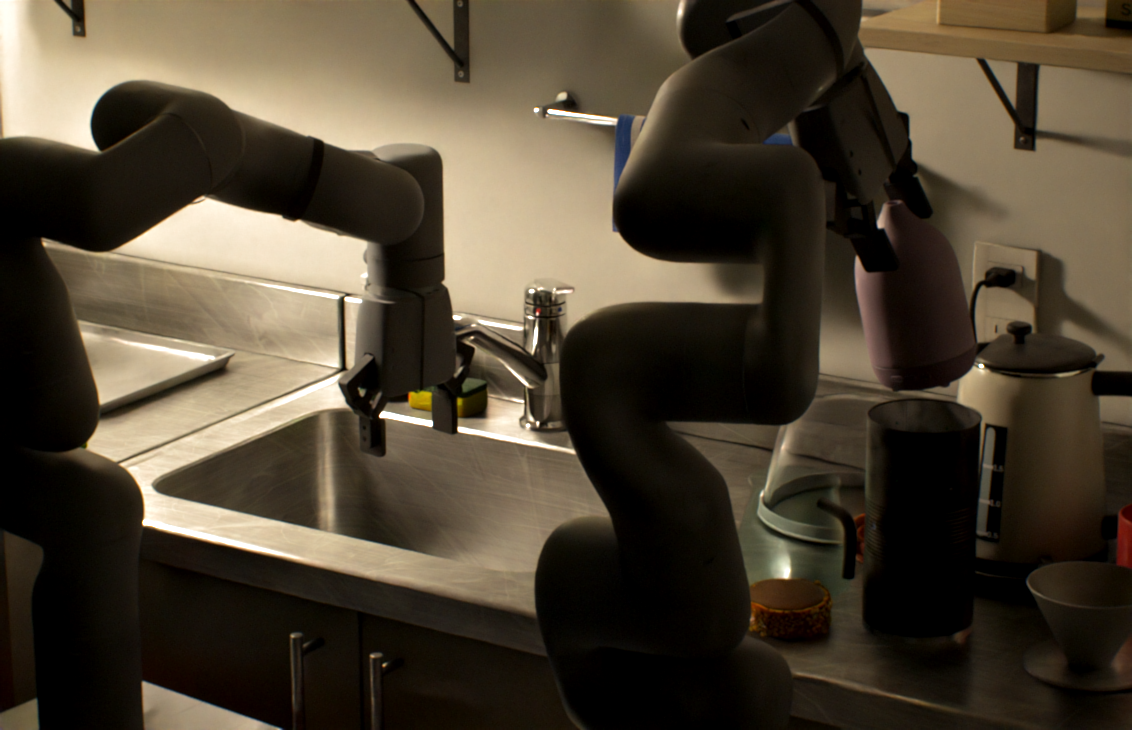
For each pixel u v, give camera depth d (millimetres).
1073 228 2826
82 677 2554
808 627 2553
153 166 2409
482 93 3172
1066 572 2511
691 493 1968
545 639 2097
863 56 2307
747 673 2093
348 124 3284
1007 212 2860
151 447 3081
